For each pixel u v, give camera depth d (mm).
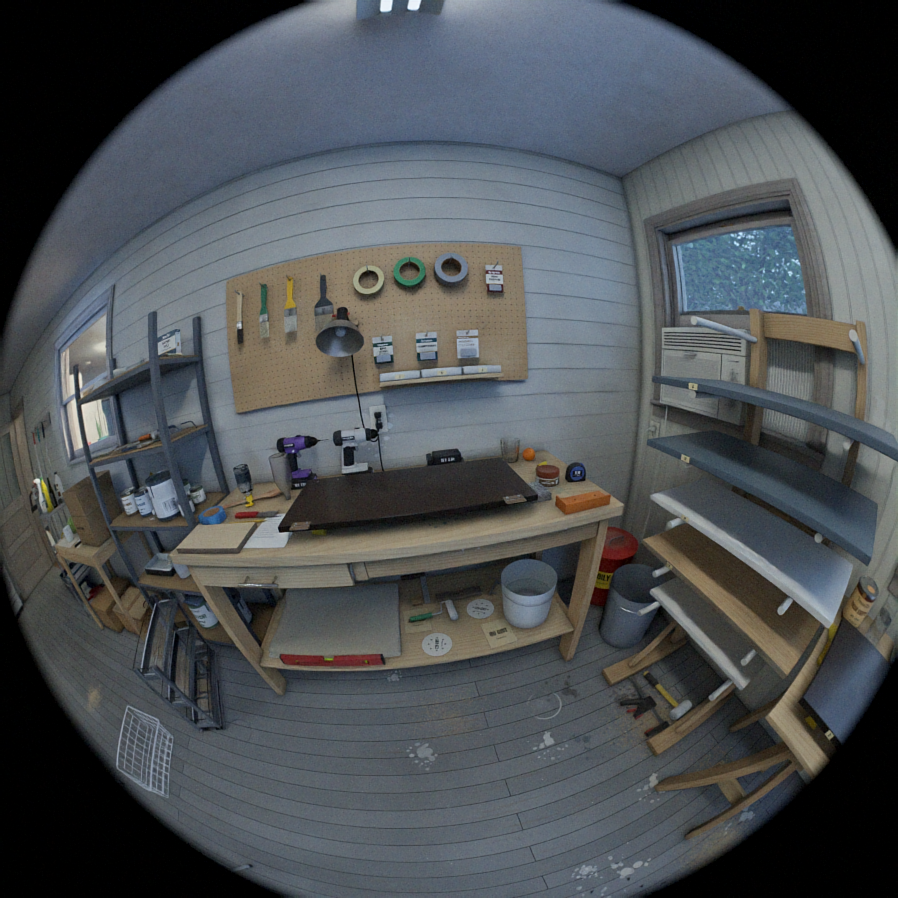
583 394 1369
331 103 455
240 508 937
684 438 781
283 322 991
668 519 1294
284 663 875
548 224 1079
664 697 806
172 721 473
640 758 566
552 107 568
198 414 1022
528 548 865
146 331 805
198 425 1021
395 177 893
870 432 144
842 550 328
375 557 732
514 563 1234
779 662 288
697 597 799
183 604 1176
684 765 439
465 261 1010
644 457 1463
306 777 539
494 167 945
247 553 676
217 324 929
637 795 403
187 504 817
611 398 1406
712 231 707
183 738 423
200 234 745
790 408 326
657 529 1378
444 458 1170
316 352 1061
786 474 452
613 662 1081
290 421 1142
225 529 753
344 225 932
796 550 414
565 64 291
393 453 1275
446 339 1151
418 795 555
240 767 454
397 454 1279
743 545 517
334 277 982
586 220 1096
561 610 1181
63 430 657
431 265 1044
